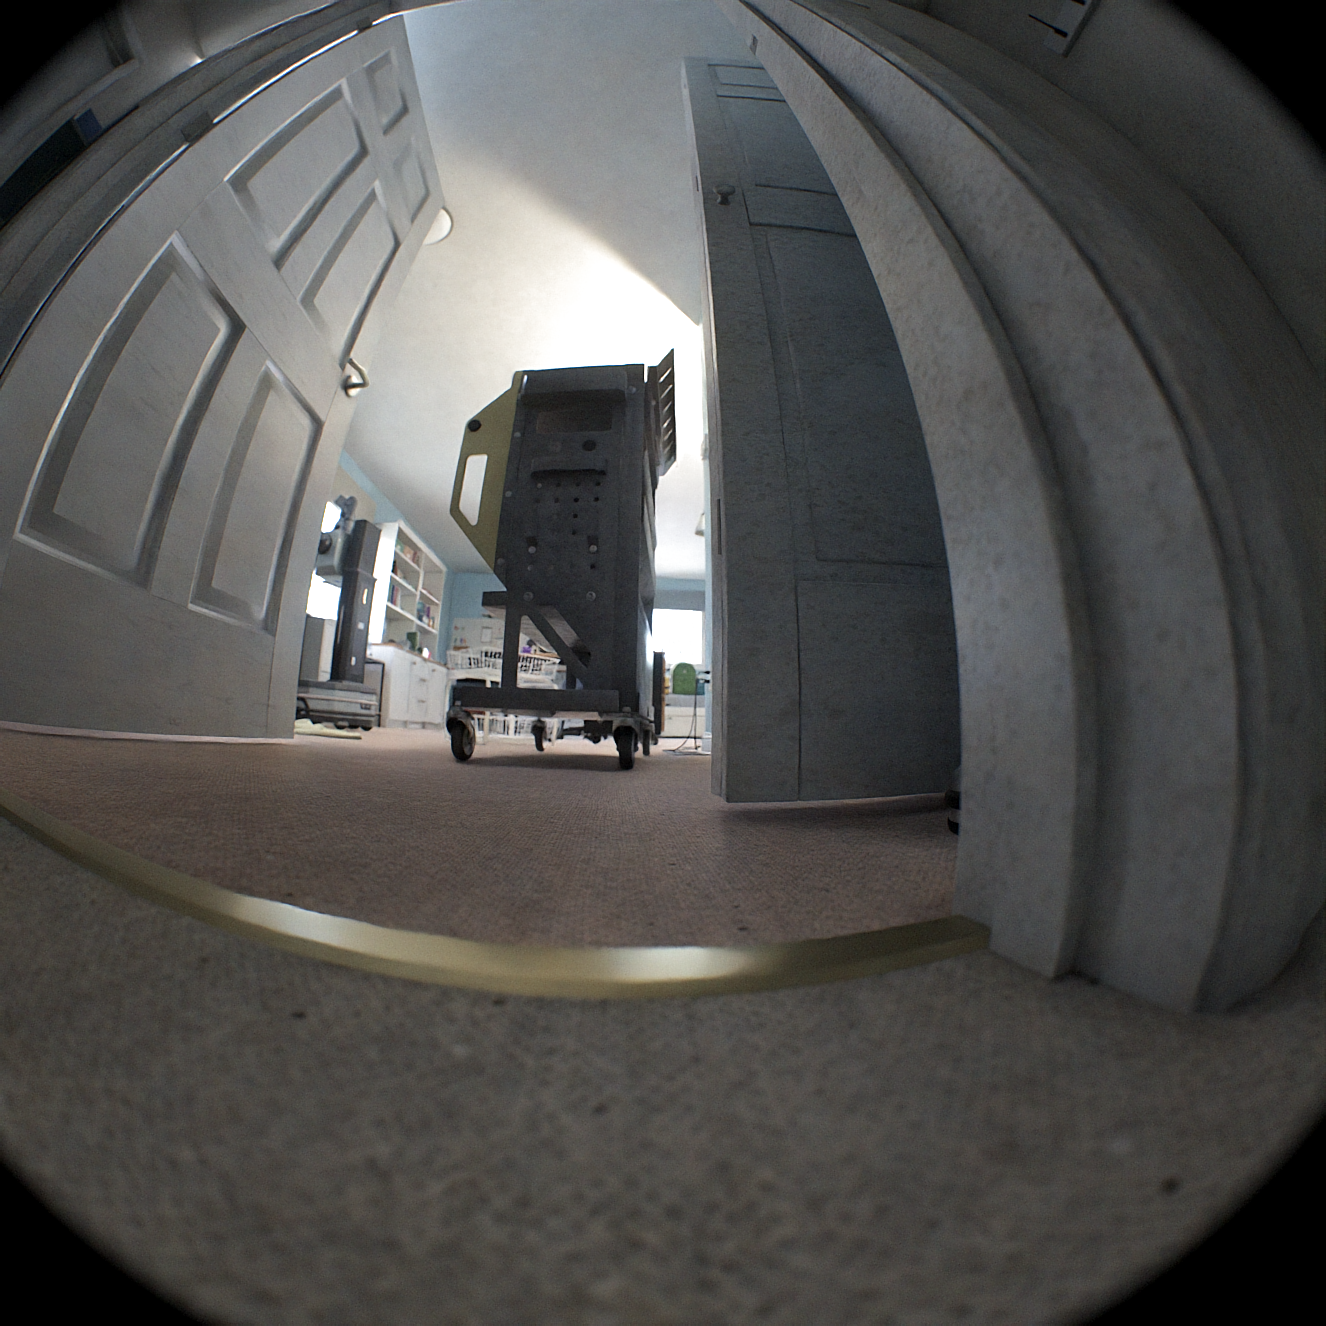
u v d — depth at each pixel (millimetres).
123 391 437
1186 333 75
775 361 534
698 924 188
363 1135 51
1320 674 53
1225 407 69
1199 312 77
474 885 225
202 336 573
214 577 743
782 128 672
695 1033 104
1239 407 67
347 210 858
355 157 790
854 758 440
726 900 219
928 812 423
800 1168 51
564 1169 52
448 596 7382
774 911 200
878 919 178
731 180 617
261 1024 75
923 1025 94
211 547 732
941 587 467
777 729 449
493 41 873
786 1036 100
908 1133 54
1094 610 117
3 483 257
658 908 208
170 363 519
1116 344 91
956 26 495
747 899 219
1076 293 100
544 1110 70
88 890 98
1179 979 58
